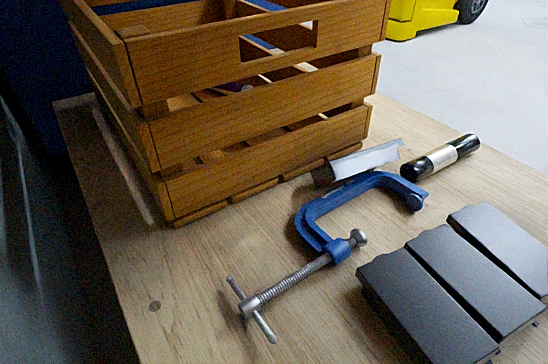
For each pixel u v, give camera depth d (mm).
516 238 345
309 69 746
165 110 316
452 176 460
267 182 437
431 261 325
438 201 423
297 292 329
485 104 1030
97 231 393
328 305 318
